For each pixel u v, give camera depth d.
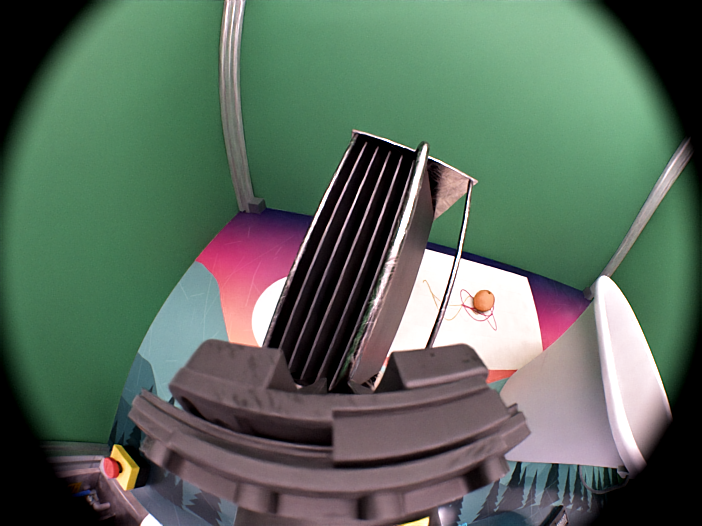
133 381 0.199
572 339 0.129
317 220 0.180
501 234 0.454
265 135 0.444
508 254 0.485
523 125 0.252
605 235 0.254
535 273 0.488
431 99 0.302
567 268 0.417
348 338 0.196
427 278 0.459
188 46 0.148
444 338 0.358
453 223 0.485
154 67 0.115
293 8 0.177
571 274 0.421
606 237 0.253
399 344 0.351
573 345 0.120
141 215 0.258
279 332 0.181
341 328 0.176
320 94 0.349
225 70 0.287
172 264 0.373
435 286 0.445
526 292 0.436
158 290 0.334
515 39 0.105
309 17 0.201
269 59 0.291
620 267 0.215
